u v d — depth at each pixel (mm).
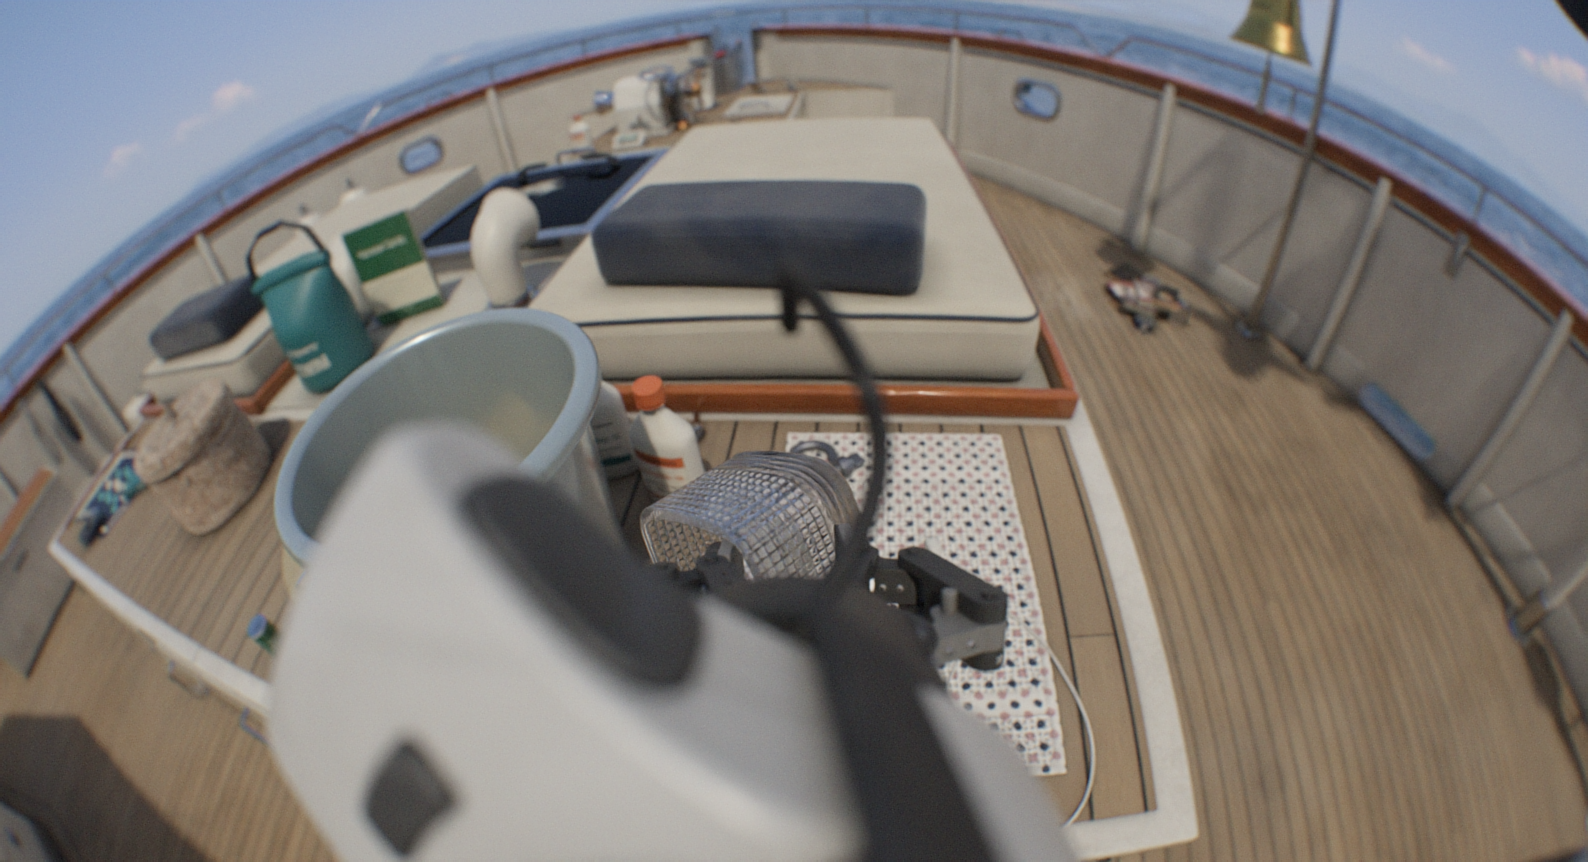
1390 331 1274
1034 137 2632
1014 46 2394
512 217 949
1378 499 1180
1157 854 717
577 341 410
